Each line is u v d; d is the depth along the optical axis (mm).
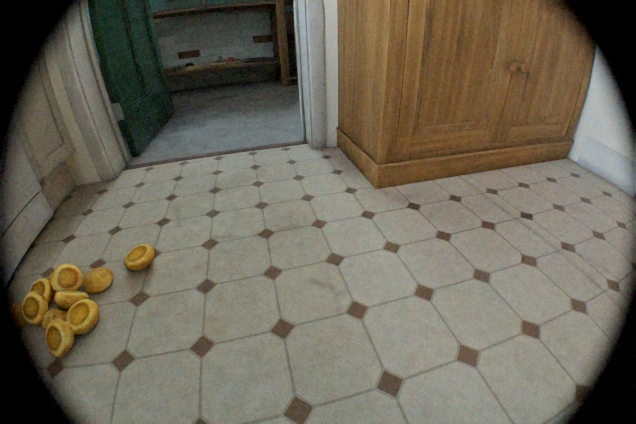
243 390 435
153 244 752
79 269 627
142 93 1425
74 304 528
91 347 490
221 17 2621
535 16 758
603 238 692
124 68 1222
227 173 1103
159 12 2056
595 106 972
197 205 912
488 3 717
